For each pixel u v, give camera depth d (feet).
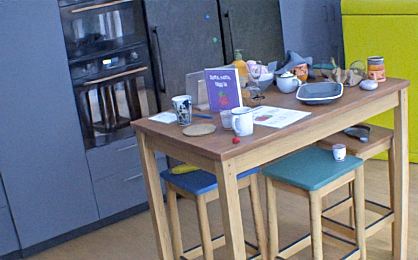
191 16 13.057
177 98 8.137
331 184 8.192
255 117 7.953
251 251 9.555
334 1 16.023
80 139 12.071
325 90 8.735
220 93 8.292
